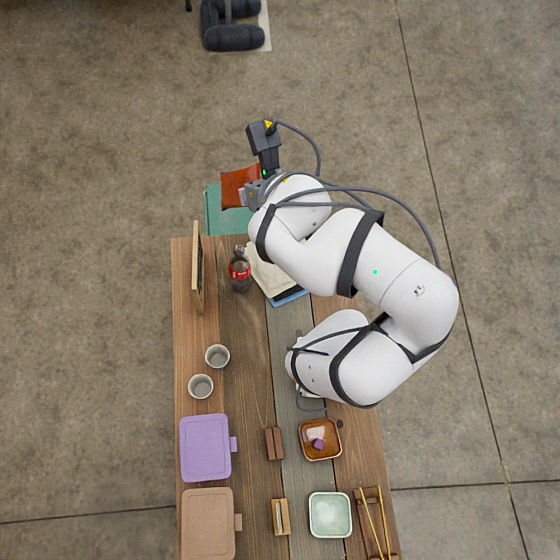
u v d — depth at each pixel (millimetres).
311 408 1061
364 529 976
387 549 939
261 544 974
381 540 970
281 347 1107
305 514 991
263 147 711
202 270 1137
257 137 708
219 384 1079
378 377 612
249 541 976
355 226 610
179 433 982
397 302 575
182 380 1083
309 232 676
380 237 600
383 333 634
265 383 1080
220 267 1175
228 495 941
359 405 641
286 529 963
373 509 988
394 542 974
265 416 1056
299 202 640
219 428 983
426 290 556
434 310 558
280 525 945
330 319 841
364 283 602
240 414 1057
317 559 965
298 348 773
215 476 953
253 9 2372
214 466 959
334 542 975
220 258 1183
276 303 1139
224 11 2363
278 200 658
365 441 1038
